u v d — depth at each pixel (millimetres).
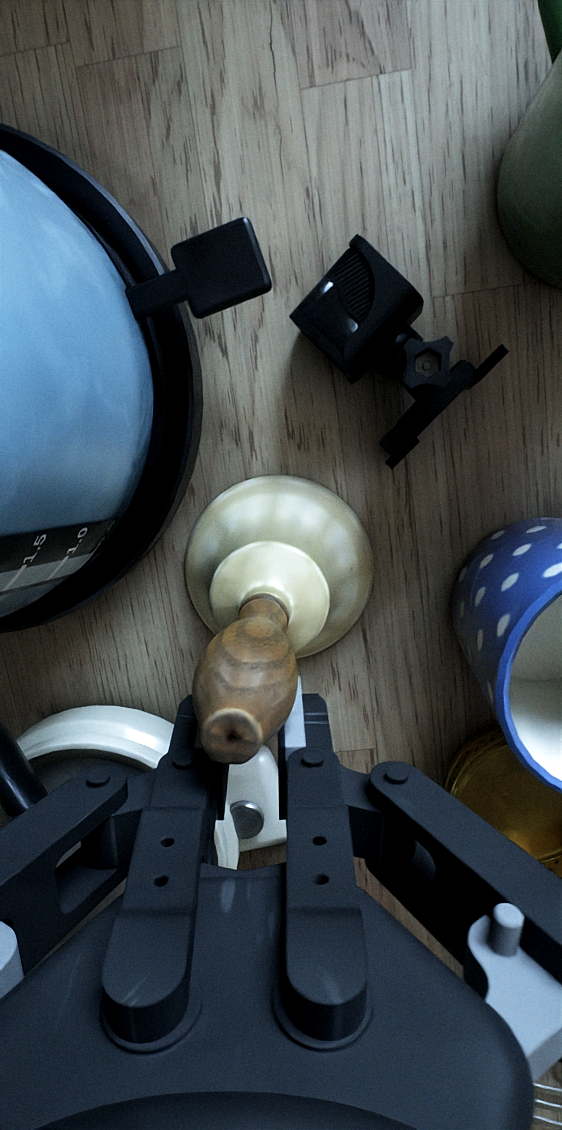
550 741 231
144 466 251
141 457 240
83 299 189
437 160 247
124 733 282
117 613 298
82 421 187
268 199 254
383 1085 86
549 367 262
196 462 280
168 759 151
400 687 297
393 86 243
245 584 229
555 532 234
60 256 184
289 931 99
